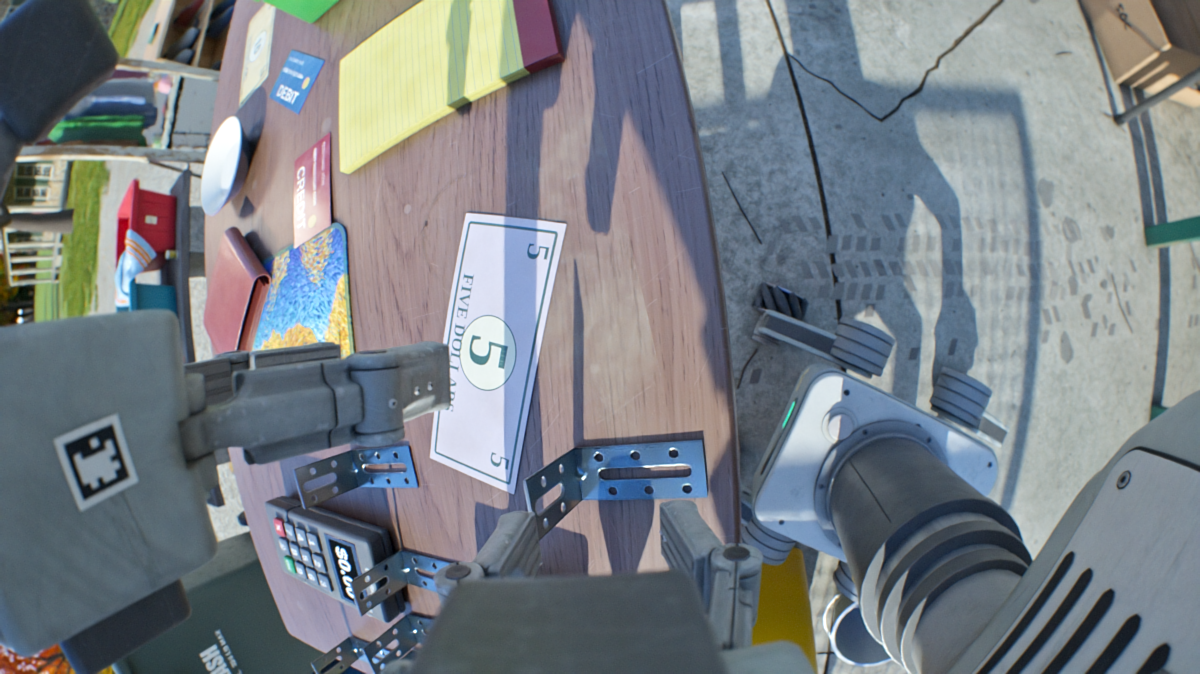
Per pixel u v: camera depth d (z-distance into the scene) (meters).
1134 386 0.526
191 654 0.821
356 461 0.301
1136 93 0.332
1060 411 0.635
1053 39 0.416
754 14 0.713
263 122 0.295
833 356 0.560
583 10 0.181
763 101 0.766
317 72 0.257
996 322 0.675
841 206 0.762
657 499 0.222
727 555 0.112
